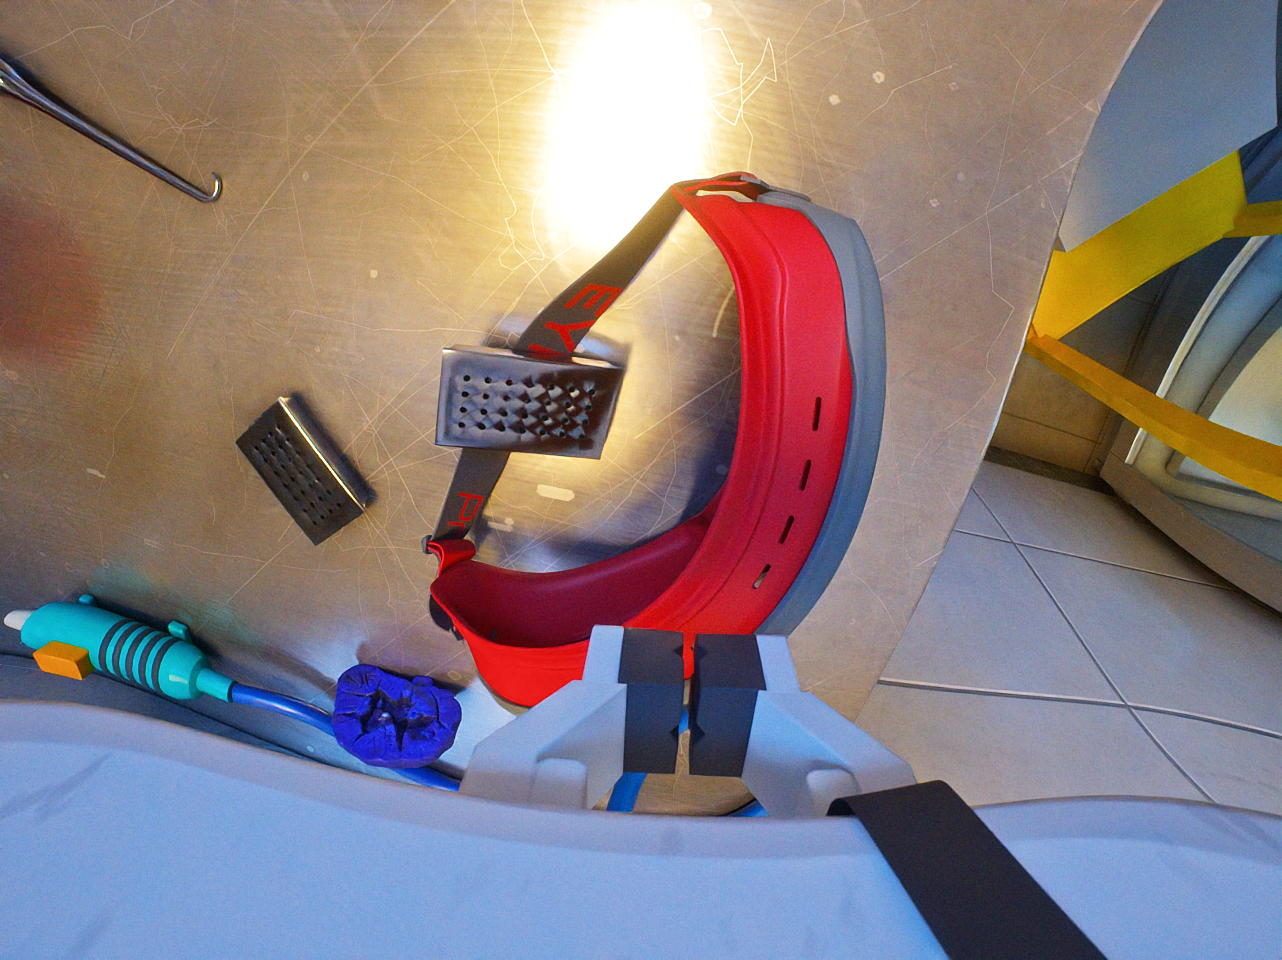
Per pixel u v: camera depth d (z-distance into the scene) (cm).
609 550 22.0
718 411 19.4
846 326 11.5
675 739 8.9
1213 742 44.3
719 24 14.2
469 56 15.1
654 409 19.5
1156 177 58.4
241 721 29.9
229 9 14.6
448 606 17.9
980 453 19.1
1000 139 14.6
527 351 18.2
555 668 16.0
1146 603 65.1
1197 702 48.8
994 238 16.0
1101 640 56.1
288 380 20.2
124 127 16.3
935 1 13.2
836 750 7.1
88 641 24.6
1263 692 52.4
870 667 23.4
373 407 20.4
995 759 40.0
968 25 13.4
